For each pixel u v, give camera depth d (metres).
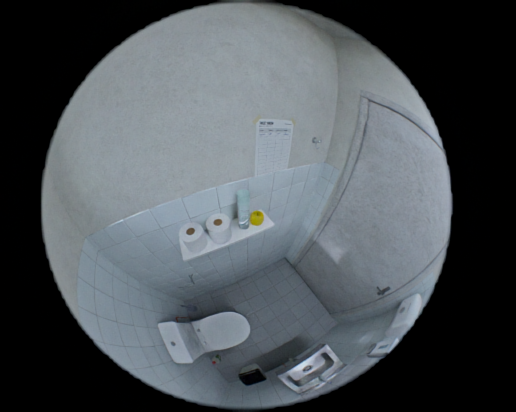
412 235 0.255
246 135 0.453
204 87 0.272
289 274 1.588
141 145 0.289
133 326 0.274
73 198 0.161
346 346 0.321
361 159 0.541
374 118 0.334
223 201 0.598
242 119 0.404
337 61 0.263
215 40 0.143
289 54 0.243
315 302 1.217
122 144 0.245
